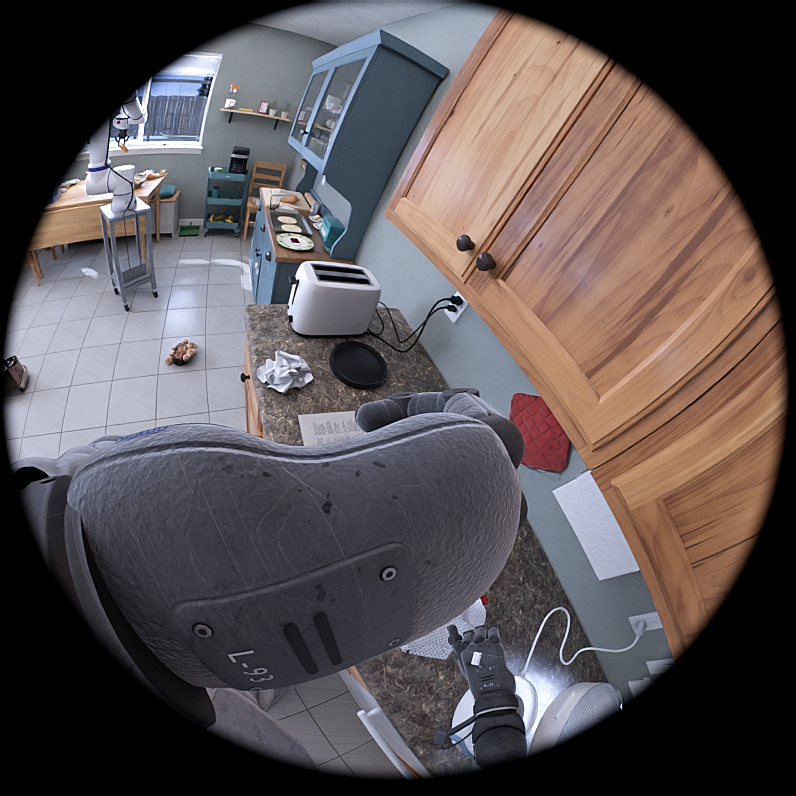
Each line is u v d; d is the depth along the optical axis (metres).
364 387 0.774
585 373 0.318
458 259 0.464
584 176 0.255
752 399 0.132
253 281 1.979
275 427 0.595
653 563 0.222
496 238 0.403
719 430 0.167
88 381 1.036
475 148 0.384
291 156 2.361
